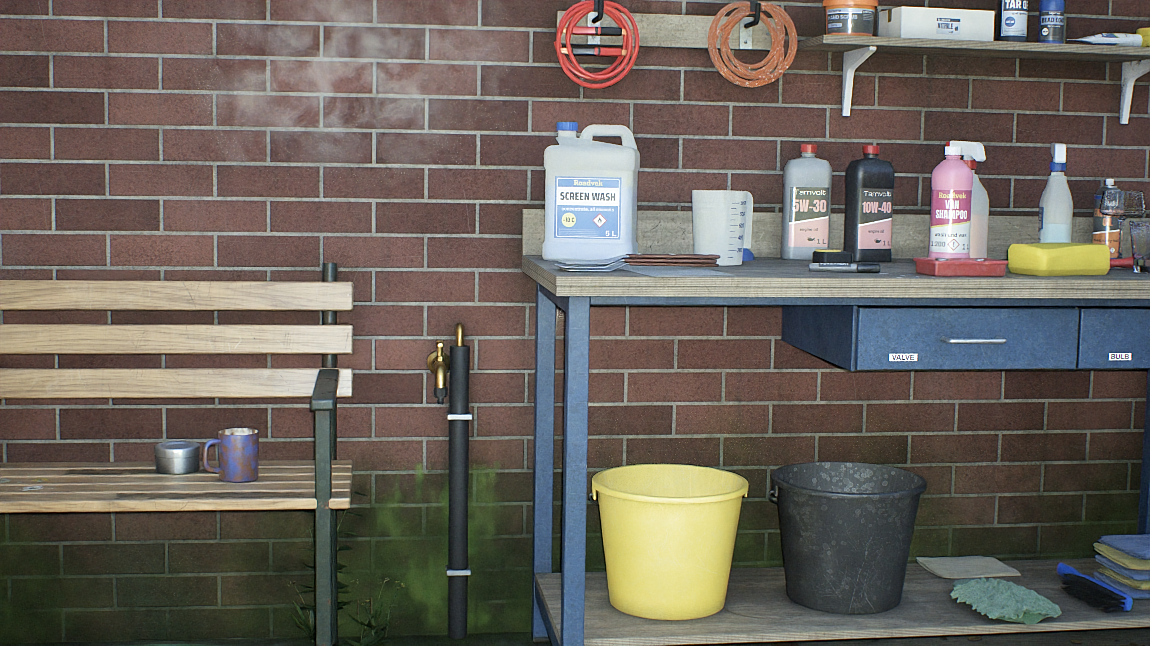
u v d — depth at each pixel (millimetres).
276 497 2638
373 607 3164
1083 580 2990
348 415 3112
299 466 2918
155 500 2600
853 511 2816
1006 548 3362
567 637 2649
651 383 3199
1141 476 3353
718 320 3205
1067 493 3369
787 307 3108
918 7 3031
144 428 3053
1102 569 3111
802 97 3179
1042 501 3362
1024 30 3133
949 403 3303
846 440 3277
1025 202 3278
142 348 2933
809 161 3084
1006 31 3132
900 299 2673
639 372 3192
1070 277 2717
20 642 3063
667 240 3139
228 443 2738
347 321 3090
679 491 3048
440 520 3164
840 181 3211
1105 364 2743
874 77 3197
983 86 3235
